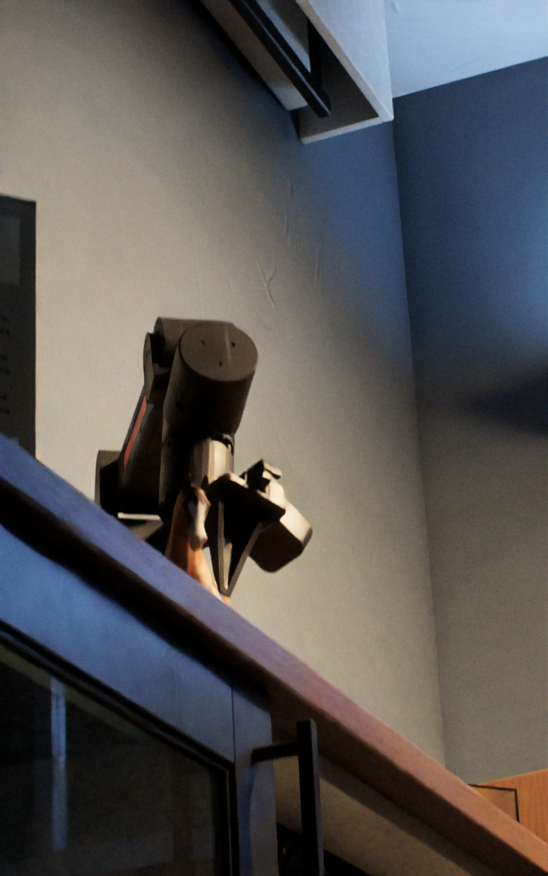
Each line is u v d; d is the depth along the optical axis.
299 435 3.068
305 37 3.221
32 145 2.441
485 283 3.671
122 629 1.204
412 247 3.756
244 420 2.880
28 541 1.121
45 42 2.532
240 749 1.322
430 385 3.640
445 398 3.620
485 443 3.559
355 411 3.326
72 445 2.378
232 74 3.124
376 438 3.396
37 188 2.430
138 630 1.223
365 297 3.497
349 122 3.322
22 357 1.207
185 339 1.664
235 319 2.927
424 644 3.405
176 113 2.882
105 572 1.187
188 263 2.810
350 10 3.216
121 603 1.209
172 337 1.742
